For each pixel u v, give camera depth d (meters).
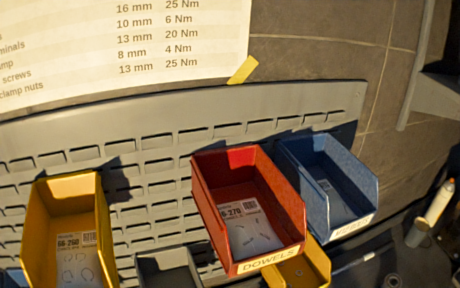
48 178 0.320
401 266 0.765
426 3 0.421
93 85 0.302
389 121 0.575
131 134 0.347
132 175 0.377
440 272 0.715
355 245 0.838
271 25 0.350
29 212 0.269
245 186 0.451
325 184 0.465
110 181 0.371
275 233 0.373
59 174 0.330
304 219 0.328
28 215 0.264
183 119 0.366
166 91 0.348
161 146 0.372
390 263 0.782
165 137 0.362
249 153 0.428
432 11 0.429
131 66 0.310
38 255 0.260
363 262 0.795
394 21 0.424
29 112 0.279
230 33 0.336
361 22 0.399
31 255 0.239
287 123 0.431
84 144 0.325
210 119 0.382
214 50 0.341
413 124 0.634
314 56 0.404
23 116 0.277
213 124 0.388
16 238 0.346
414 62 0.504
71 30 0.254
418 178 0.850
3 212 0.313
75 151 0.318
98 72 0.296
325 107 0.453
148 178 0.394
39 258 0.260
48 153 0.308
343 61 0.430
